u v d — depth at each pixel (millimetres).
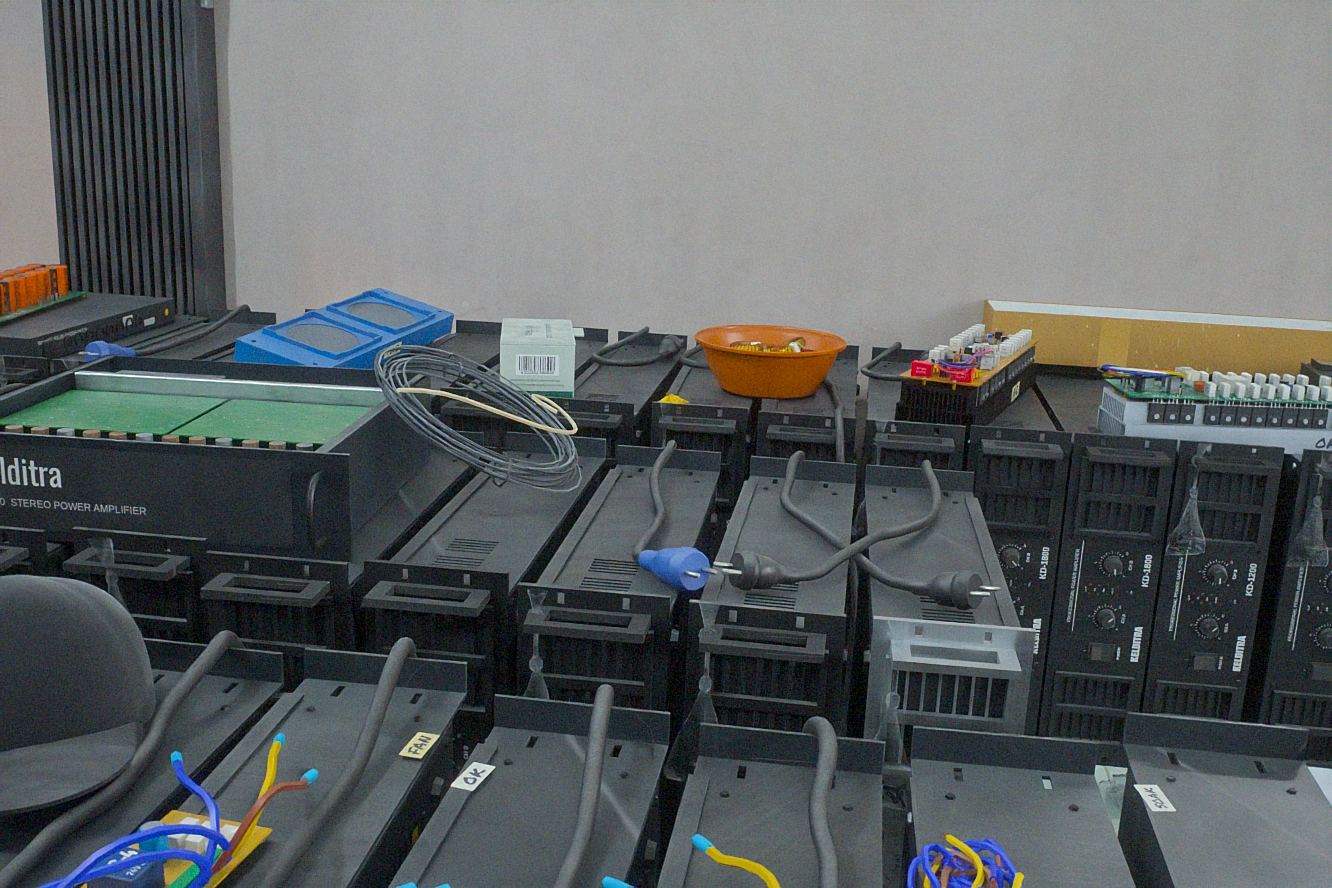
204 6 2475
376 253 2619
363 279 2636
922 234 2462
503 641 1248
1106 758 1965
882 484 1647
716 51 2432
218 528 1308
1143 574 1887
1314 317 2401
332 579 1242
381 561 1248
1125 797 967
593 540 1407
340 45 2526
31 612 876
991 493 1880
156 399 1551
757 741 948
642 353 2417
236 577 1246
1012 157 2406
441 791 963
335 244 2626
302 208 2617
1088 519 1879
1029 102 2378
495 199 2559
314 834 817
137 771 880
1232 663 1899
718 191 2495
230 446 1289
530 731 984
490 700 1258
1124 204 2399
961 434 1863
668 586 1284
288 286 2662
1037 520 1888
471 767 921
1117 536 1871
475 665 1251
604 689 948
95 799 837
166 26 2481
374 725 931
